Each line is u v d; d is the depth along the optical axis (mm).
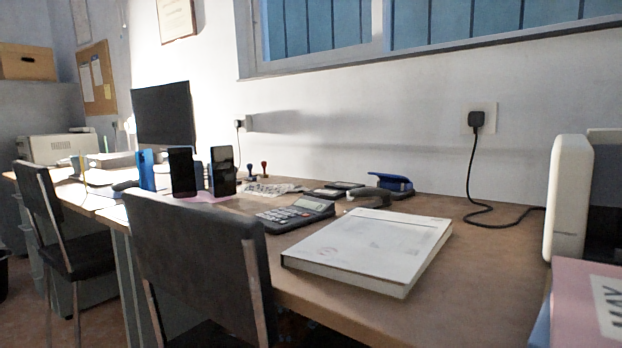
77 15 2516
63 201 1138
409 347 365
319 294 470
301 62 1347
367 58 1151
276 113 1379
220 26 1512
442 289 471
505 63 843
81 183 1409
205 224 494
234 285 485
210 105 1659
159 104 1613
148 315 1056
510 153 869
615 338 310
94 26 2368
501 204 867
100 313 1788
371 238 598
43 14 2906
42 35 2912
